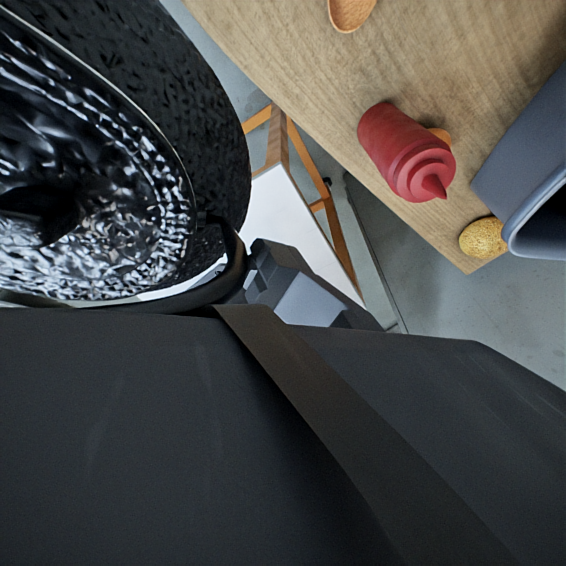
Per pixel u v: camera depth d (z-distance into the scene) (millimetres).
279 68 357
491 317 539
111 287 115
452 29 349
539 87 388
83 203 94
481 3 343
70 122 85
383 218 935
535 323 492
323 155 1287
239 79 1116
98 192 94
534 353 476
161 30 97
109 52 88
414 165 260
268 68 357
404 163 260
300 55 351
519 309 515
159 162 92
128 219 100
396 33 345
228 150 113
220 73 1106
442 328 598
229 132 113
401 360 58
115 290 115
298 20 335
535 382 84
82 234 100
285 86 368
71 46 86
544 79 384
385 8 335
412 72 365
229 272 80
